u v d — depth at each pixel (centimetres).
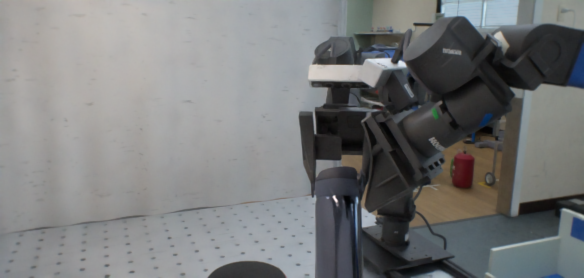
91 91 123.6
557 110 348.2
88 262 106.6
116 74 125.3
